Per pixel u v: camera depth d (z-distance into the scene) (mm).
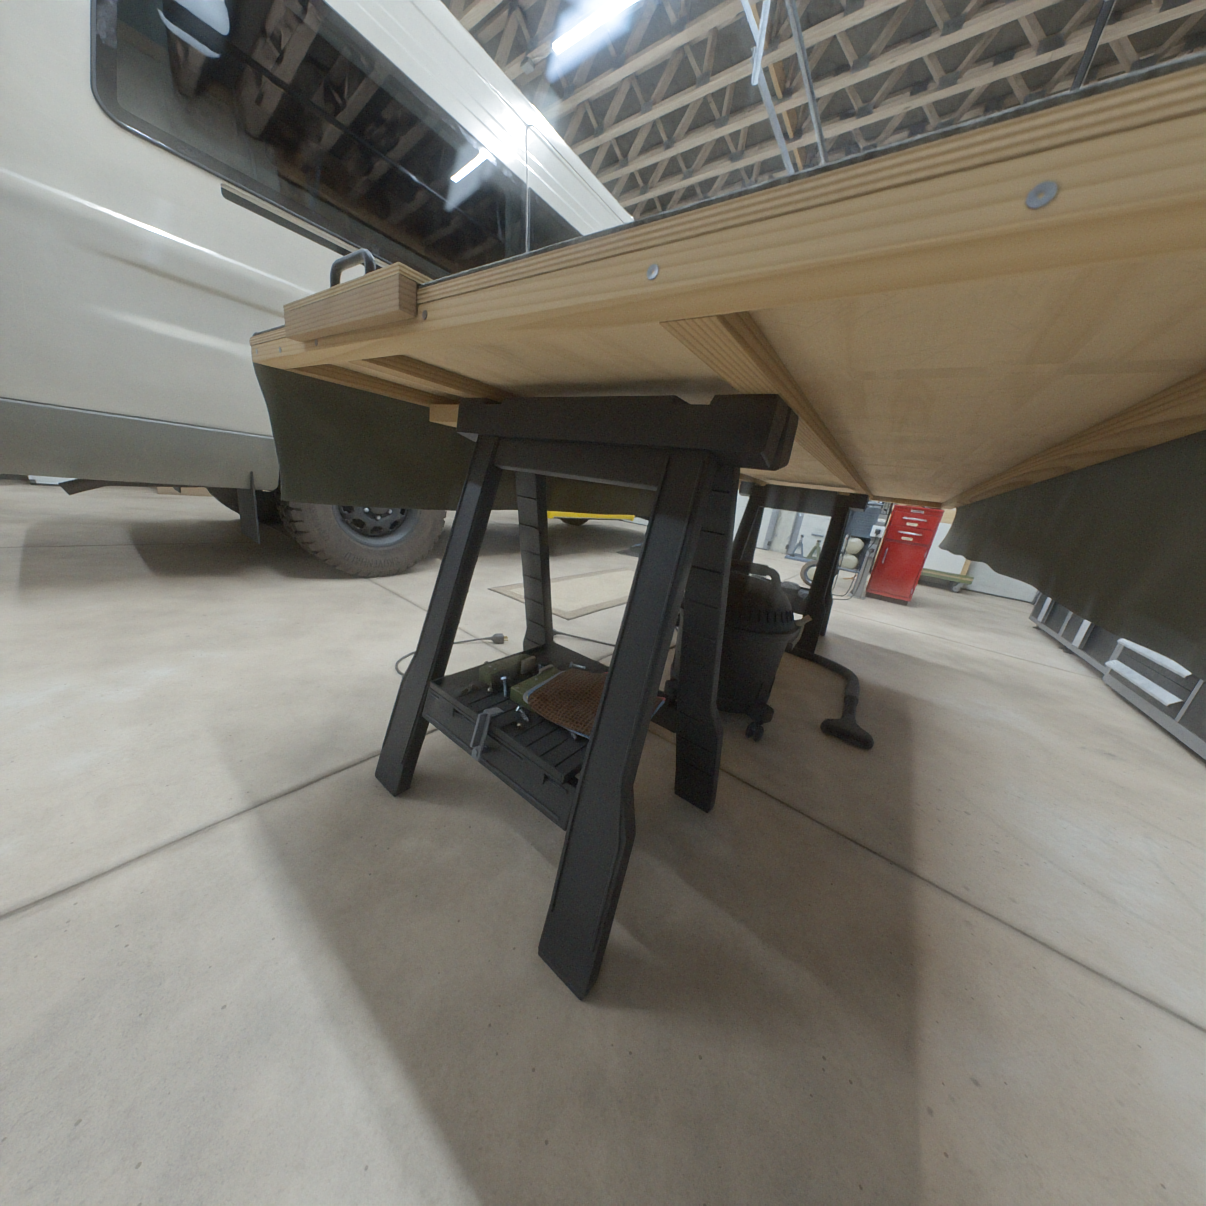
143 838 629
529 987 514
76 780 711
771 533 6191
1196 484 387
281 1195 349
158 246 1249
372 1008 474
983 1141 438
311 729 922
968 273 190
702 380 509
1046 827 946
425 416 966
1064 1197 408
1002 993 585
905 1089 470
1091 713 1665
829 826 854
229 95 2372
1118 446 446
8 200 1047
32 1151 353
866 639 2262
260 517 3004
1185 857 913
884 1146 425
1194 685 1477
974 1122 451
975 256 178
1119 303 237
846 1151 418
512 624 1731
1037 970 623
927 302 264
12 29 1004
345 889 598
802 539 5751
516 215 2188
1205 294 219
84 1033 424
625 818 499
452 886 624
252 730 892
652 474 523
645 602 508
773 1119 432
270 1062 422
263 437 1568
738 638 1054
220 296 1386
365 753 872
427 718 738
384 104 2386
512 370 595
